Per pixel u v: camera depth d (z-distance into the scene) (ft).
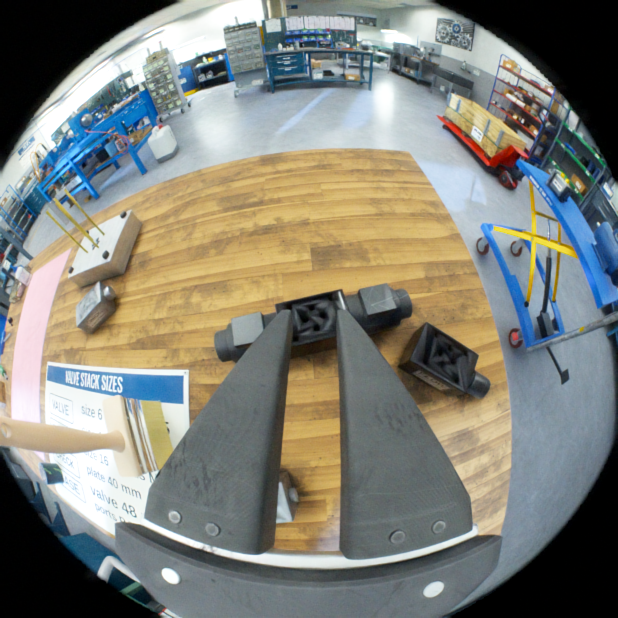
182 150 6.915
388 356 0.820
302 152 1.342
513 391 3.070
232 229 1.096
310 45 7.044
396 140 6.136
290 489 0.602
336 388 0.791
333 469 0.681
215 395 0.257
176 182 1.349
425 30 6.232
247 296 0.946
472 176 5.402
